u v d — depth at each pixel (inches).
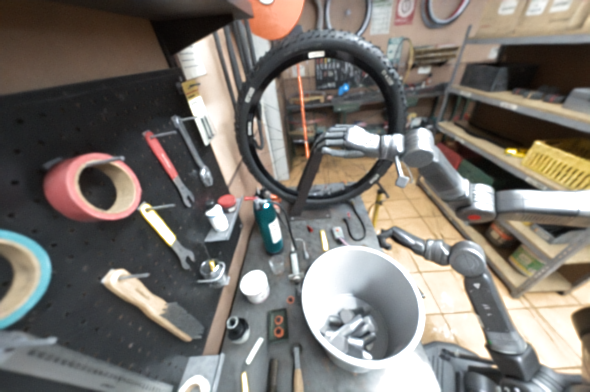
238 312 27.23
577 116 41.90
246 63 30.44
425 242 20.05
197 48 25.31
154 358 14.51
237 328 22.51
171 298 16.64
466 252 17.35
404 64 121.22
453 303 58.82
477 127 77.79
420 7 115.71
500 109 73.47
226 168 31.39
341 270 24.44
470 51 129.68
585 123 40.62
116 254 12.32
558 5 44.52
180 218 18.54
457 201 21.91
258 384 21.18
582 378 23.55
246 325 24.04
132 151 14.00
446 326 54.35
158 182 16.18
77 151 10.66
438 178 19.88
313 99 122.22
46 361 8.79
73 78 11.33
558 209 18.82
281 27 35.31
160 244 15.90
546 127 59.84
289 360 22.61
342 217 39.78
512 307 56.80
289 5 33.51
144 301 13.24
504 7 56.50
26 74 9.41
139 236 14.04
